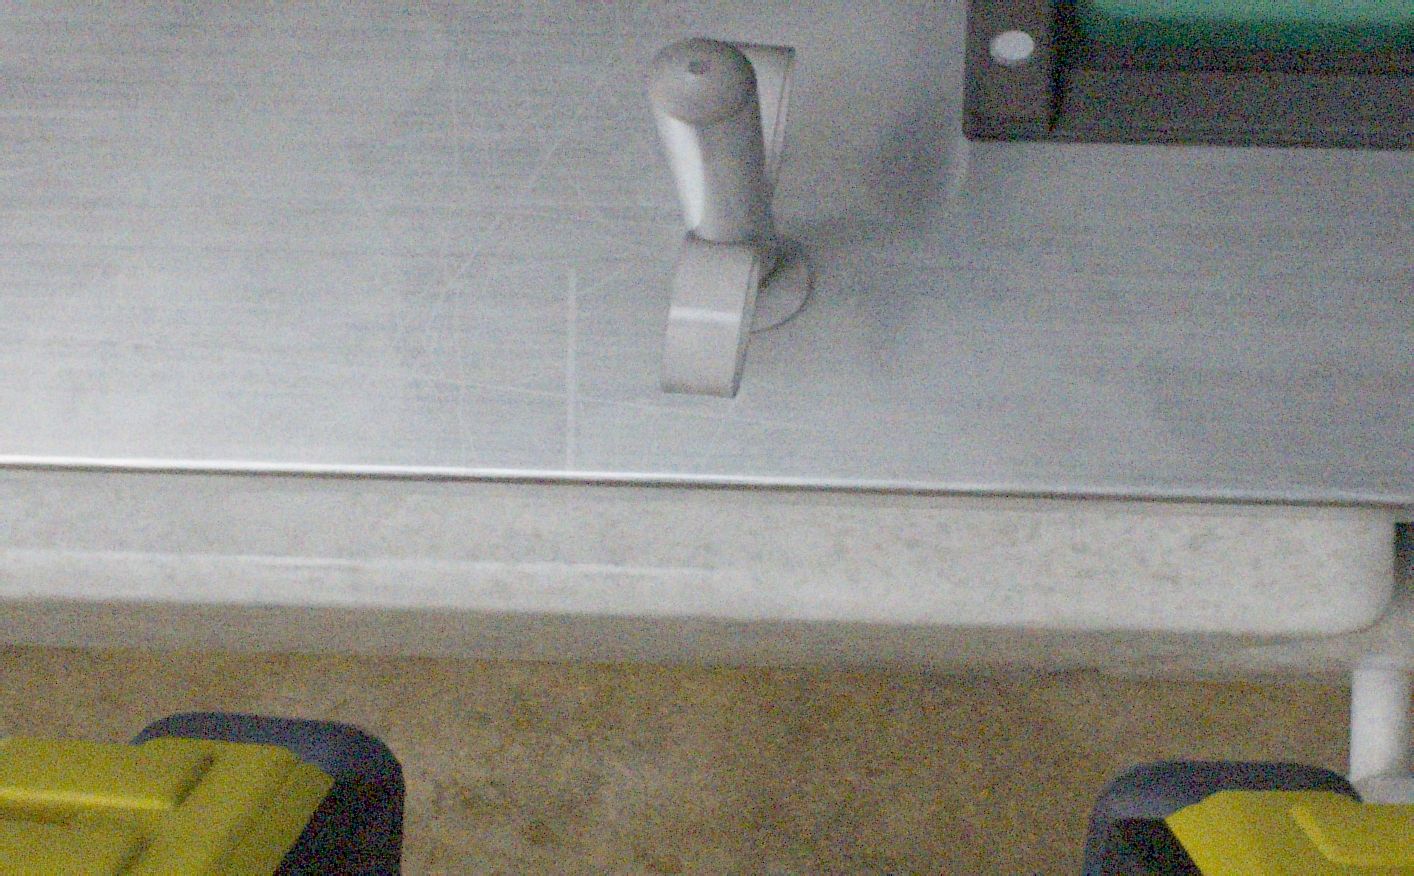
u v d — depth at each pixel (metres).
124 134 0.472
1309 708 1.338
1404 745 0.840
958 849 1.333
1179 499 0.457
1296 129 0.451
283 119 0.471
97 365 0.466
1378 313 0.460
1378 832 0.134
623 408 0.462
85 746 0.136
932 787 1.338
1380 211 0.462
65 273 0.469
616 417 0.462
